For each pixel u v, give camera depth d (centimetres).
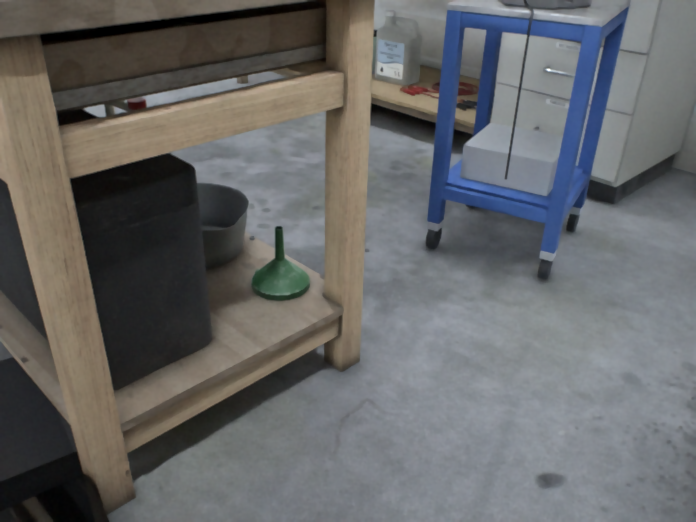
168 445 127.4
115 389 114.3
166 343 118.2
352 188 125.8
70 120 129.5
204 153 263.8
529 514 115.2
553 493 119.3
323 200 227.2
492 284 181.5
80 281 92.1
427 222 194.2
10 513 103.4
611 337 161.2
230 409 136.4
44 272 87.8
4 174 88.8
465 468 124.0
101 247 101.5
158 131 92.9
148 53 94.0
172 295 115.0
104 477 109.3
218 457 125.0
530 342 158.8
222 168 250.5
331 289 139.2
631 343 159.3
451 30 165.7
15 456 109.6
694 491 120.4
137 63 93.4
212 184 164.9
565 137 163.1
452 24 164.9
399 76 299.0
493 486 120.4
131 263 106.5
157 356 117.9
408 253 195.8
